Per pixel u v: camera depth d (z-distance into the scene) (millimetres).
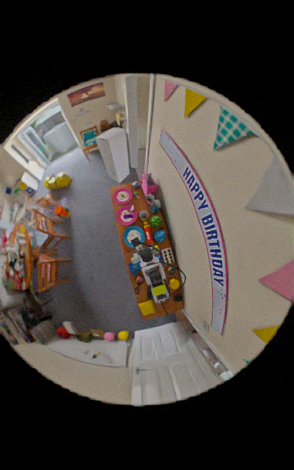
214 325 329
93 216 1768
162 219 893
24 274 848
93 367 596
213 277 374
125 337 1322
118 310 1567
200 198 359
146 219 892
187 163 333
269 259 99
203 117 106
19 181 1137
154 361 674
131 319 1543
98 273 1649
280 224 57
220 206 268
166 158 496
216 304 341
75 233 1731
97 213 1774
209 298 415
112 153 1088
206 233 388
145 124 1205
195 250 522
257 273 140
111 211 1776
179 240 721
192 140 234
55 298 1561
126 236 863
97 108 716
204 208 354
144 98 503
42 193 1874
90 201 1805
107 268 1661
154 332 1362
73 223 1755
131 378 438
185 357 595
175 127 260
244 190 149
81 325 1496
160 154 541
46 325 1193
